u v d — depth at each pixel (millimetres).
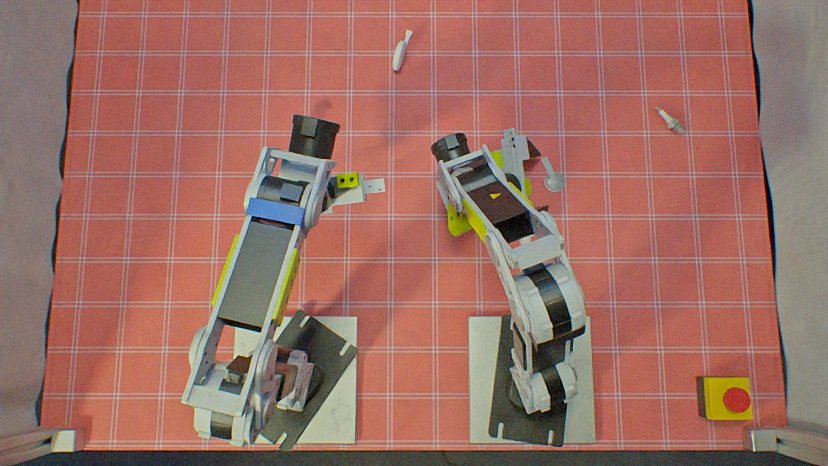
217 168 1182
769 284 1149
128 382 1117
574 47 1224
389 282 1148
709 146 1191
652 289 1147
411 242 1160
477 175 926
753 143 1193
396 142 1191
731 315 1139
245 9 1235
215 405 647
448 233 1163
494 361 1110
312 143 805
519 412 1087
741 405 1037
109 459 1853
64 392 1114
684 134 1183
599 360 1126
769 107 1170
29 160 1082
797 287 1082
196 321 1135
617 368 1123
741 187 1178
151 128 1195
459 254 1156
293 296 1143
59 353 1125
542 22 1232
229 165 1183
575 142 1192
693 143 1192
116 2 1237
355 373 1106
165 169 1181
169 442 1101
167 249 1157
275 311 684
